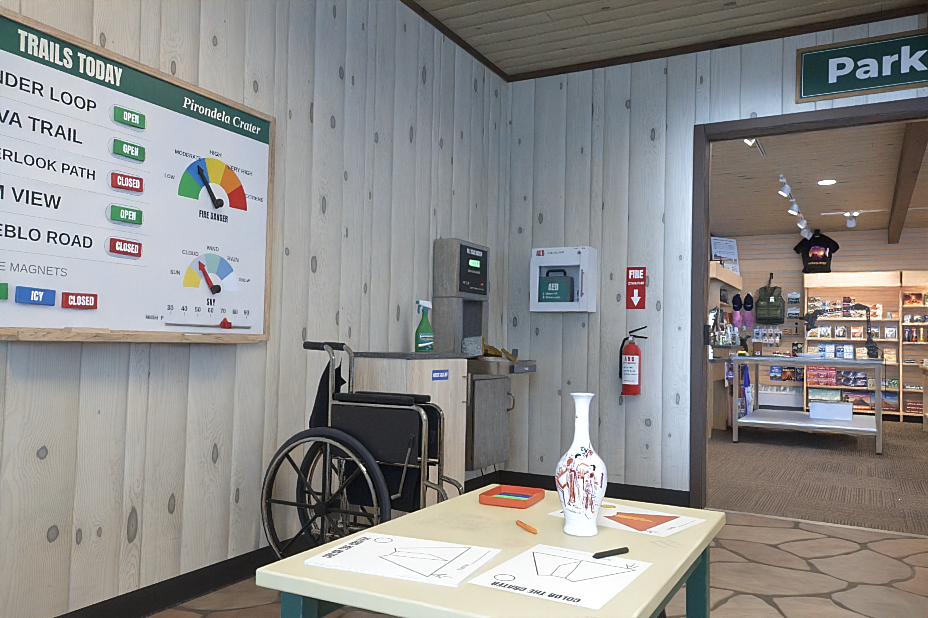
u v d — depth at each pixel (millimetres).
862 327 10899
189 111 2682
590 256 4653
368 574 1226
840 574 3231
